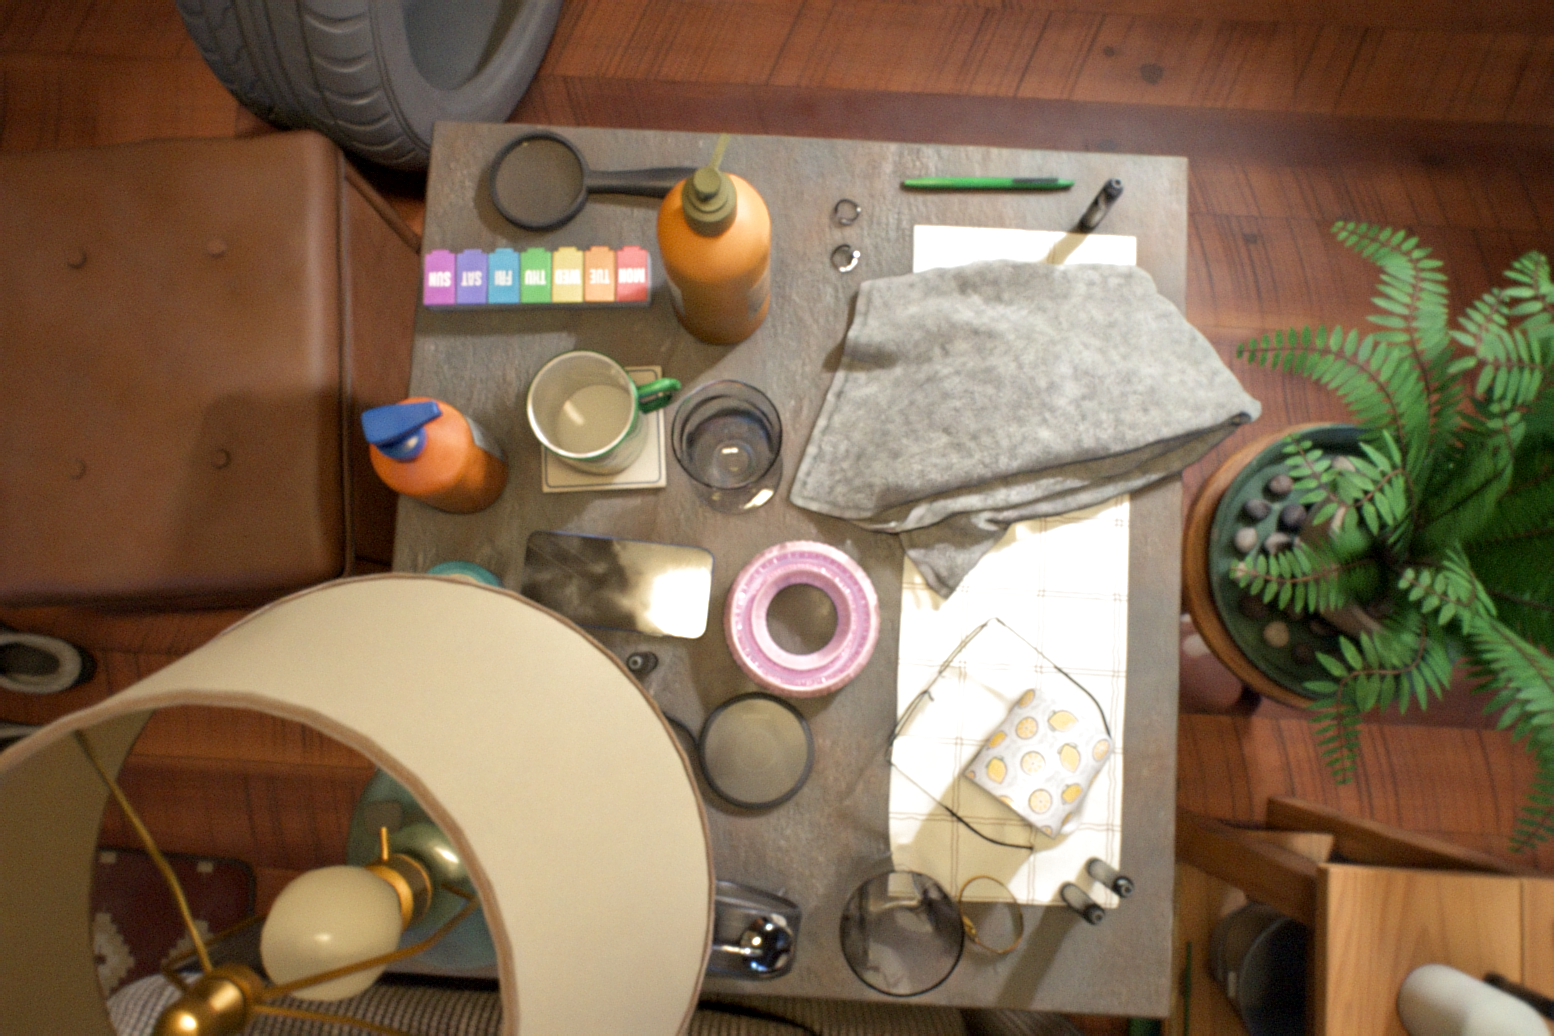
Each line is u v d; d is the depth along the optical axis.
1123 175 0.953
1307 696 1.192
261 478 1.252
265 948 0.507
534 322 0.949
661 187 0.942
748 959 0.771
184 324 1.264
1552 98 1.698
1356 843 1.346
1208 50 1.714
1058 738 0.829
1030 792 0.823
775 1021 1.049
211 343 1.262
